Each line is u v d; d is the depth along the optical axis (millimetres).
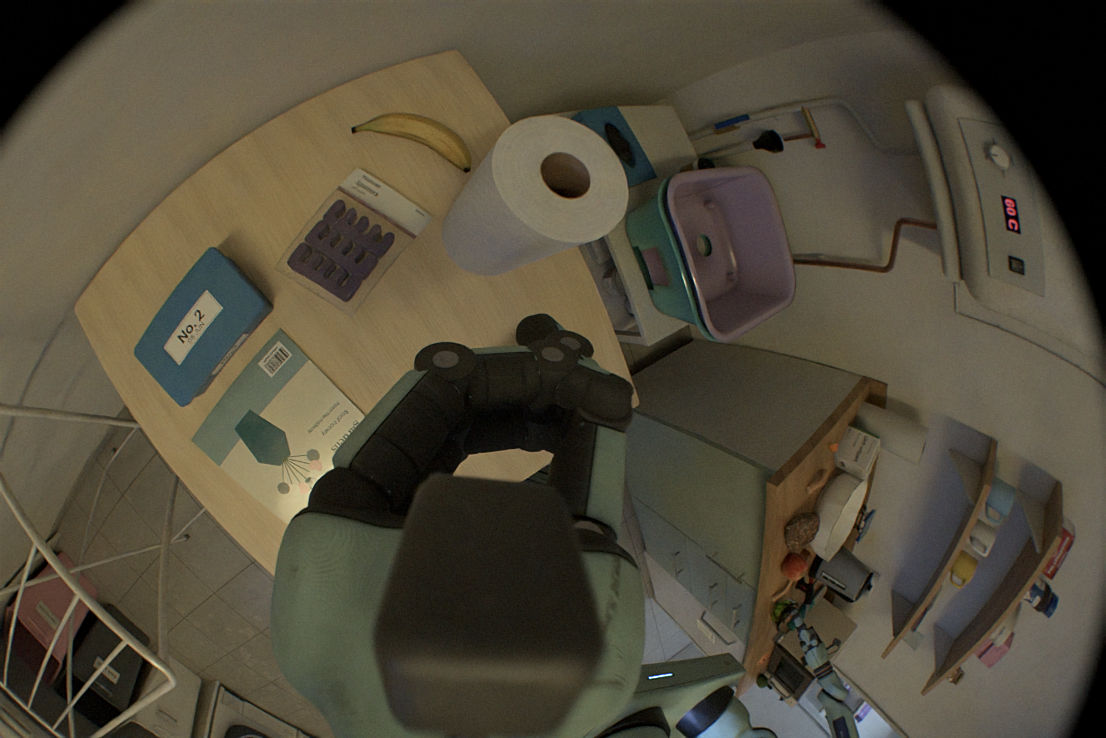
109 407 630
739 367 1012
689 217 684
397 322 424
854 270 510
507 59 306
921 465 566
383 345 432
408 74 248
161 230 238
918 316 393
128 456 853
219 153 229
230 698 1379
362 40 160
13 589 237
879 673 930
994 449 267
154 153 136
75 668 592
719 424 853
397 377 456
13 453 238
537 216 221
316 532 78
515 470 576
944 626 534
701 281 778
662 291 712
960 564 401
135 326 280
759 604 882
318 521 80
